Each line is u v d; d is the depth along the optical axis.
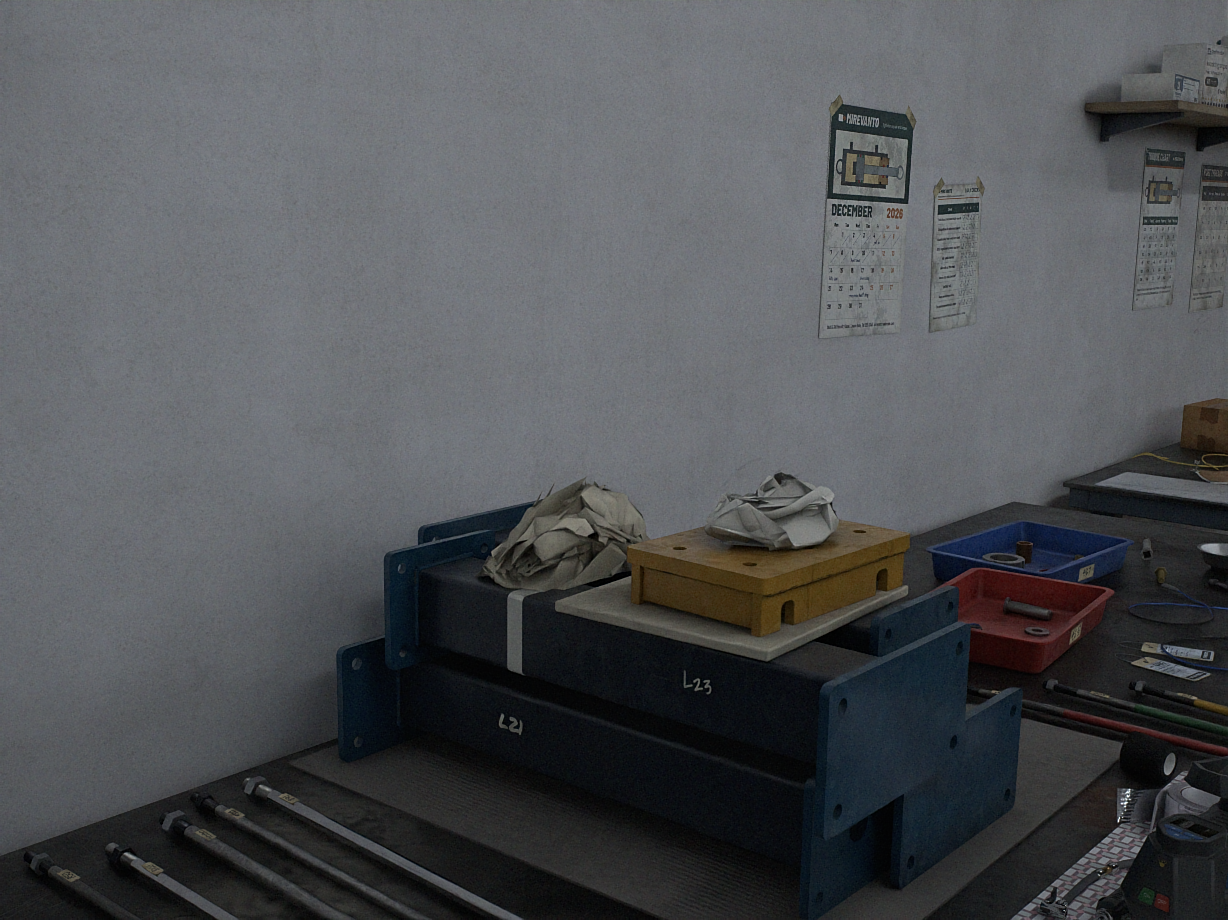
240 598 1.679
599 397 2.134
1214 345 4.323
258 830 1.455
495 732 1.601
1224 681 1.998
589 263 2.076
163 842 1.455
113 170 1.483
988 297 3.095
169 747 1.630
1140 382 3.879
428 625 1.636
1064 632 2.038
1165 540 2.838
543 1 1.933
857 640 1.447
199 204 1.566
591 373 2.112
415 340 1.836
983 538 2.640
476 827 1.492
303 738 1.781
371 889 1.332
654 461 2.258
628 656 1.440
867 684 1.231
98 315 1.491
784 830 1.352
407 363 1.831
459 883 1.378
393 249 1.788
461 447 1.926
